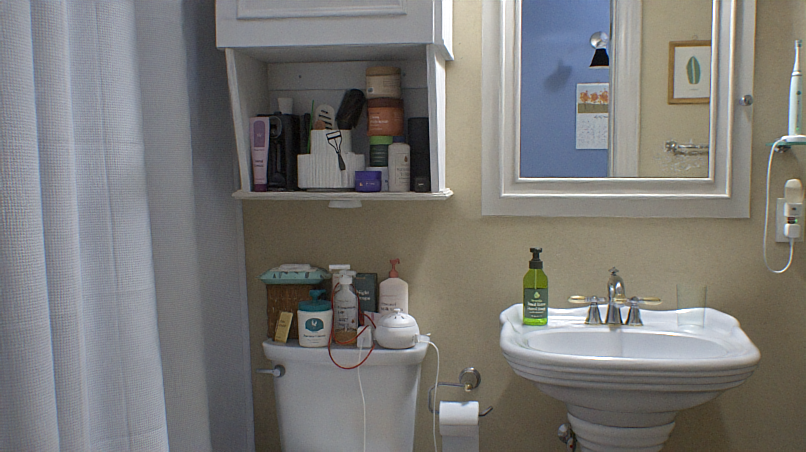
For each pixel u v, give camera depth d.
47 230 1.364
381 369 1.994
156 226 1.847
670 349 1.926
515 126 2.084
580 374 1.664
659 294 2.086
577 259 2.109
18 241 1.254
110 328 1.601
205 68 2.136
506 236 2.131
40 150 1.352
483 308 2.154
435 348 2.181
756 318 2.057
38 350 1.281
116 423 1.614
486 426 2.177
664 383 1.636
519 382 2.155
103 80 1.578
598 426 1.786
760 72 2.011
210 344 2.159
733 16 1.982
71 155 1.400
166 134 1.852
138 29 1.813
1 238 1.238
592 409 1.755
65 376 1.388
